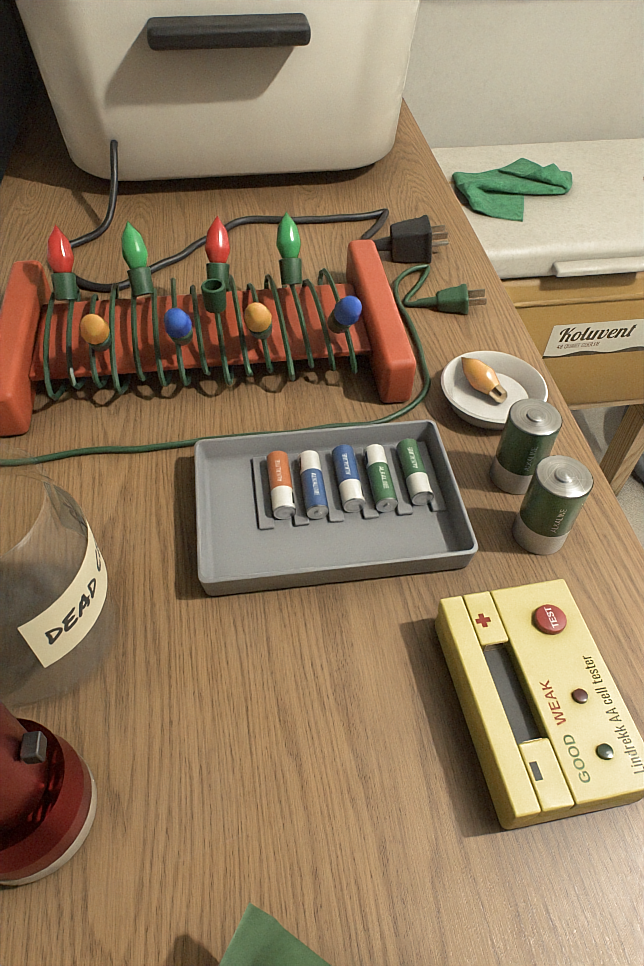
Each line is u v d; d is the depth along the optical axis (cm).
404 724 36.5
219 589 40.3
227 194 72.5
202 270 63.4
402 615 40.6
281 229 54.2
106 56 60.3
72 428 50.1
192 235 67.2
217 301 51.7
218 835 32.9
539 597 38.2
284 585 41.1
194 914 30.8
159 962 29.6
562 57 123.5
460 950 30.1
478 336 57.7
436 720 36.6
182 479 47.1
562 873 32.1
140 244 53.1
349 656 38.9
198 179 74.5
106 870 31.8
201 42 57.7
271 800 33.9
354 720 36.6
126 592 41.4
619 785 31.8
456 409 50.1
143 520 44.8
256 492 45.6
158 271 63.2
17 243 65.8
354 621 40.3
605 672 35.4
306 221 68.6
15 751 26.2
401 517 44.8
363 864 32.2
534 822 32.7
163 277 62.6
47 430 49.9
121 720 36.4
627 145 126.7
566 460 40.8
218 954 29.8
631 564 43.2
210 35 57.4
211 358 51.7
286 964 25.7
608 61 125.2
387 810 33.7
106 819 33.2
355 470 45.7
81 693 37.3
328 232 68.0
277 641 39.4
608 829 33.3
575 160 122.5
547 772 32.1
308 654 39.0
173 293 54.2
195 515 45.2
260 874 31.8
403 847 32.7
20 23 90.7
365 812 33.6
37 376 50.3
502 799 32.4
